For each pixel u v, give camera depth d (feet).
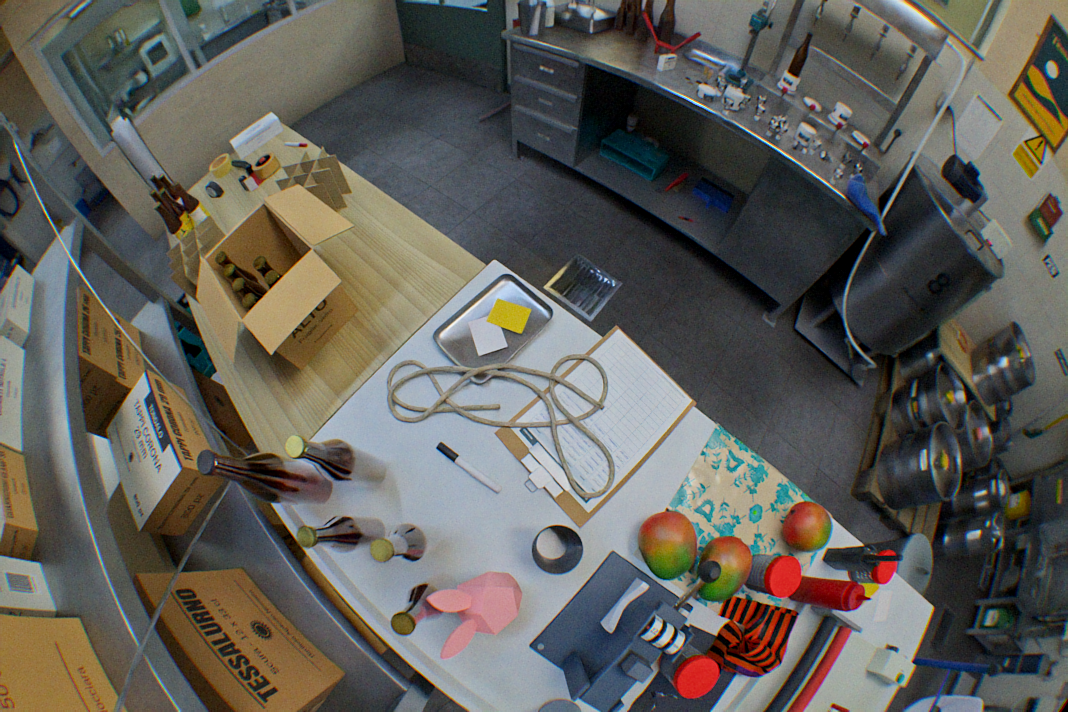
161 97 5.153
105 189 8.754
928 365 4.042
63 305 0.900
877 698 0.856
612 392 2.230
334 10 7.414
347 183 3.222
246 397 2.360
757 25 3.490
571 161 6.546
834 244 3.855
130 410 1.446
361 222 3.142
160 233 7.159
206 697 0.543
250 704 0.632
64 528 0.462
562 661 1.470
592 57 4.508
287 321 1.885
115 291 6.339
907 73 2.555
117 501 1.377
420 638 1.554
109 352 1.564
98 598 0.394
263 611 1.245
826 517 1.543
